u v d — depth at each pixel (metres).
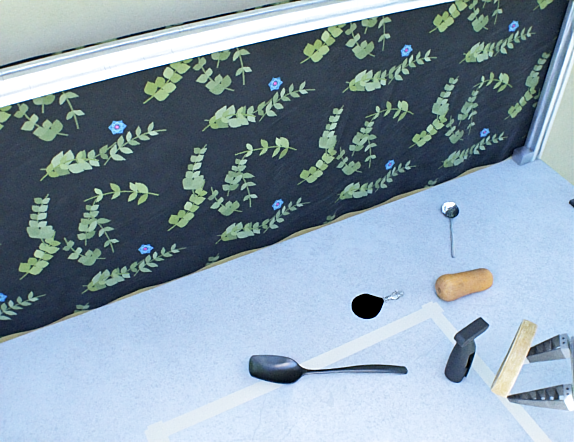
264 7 0.974
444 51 1.237
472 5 1.189
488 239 1.384
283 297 1.255
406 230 1.404
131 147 1.023
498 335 1.185
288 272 1.306
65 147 0.968
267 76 1.066
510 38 1.310
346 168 1.338
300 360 1.142
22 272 1.083
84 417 1.046
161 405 1.068
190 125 1.060
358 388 1.098
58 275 1.132
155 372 1.118
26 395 1.074
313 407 1.069
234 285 1.278
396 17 1.120
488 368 1.128
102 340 1.169
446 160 1.478
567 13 1.324
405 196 1.639
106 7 0.924
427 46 1.206
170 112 1.020
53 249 1.084
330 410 1.065
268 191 1.250
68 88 0.853
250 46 1.009
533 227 1.414
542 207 1.467
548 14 1.319
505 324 1.205
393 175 1.432
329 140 1.247
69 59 0.839
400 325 1.203
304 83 1.116
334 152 1.280
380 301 1.236
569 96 1.718
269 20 0.941
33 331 1.295
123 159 1.031
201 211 1.208
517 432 1.030
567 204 1.477
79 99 0.922
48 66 0.825
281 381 1.097
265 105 1.105
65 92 0.905
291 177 1.269
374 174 1.387
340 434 1.030
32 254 1.072
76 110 0.932
